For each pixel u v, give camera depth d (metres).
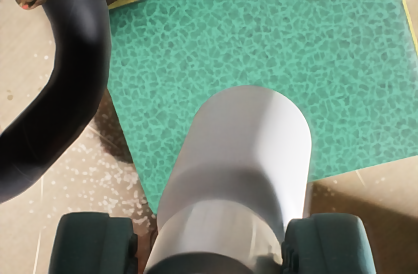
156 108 0.252
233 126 0.175
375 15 0.234
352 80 0.240
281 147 0.173
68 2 0.168
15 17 0.278
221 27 0.242
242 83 0.246
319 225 0.136
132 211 0.288
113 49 0.250
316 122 0.245
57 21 0.170
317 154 0.247
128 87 0.252
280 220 0.161
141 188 0.286
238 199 0.158
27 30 0.279
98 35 0.171
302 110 0.245
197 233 0.144
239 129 0.173
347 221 0.137
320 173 0.249
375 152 0.244
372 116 0.241
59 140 0.177
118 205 0.289
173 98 0.251
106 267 0.126
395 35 0.235
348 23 0.236
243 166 0.161
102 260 0.128
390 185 0.270
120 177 0.286
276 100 0.189
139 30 0.247
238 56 0.244
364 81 0.239
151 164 0.257
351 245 0.131
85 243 0.130
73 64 0.171
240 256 0.141
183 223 0.149
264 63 0.243
